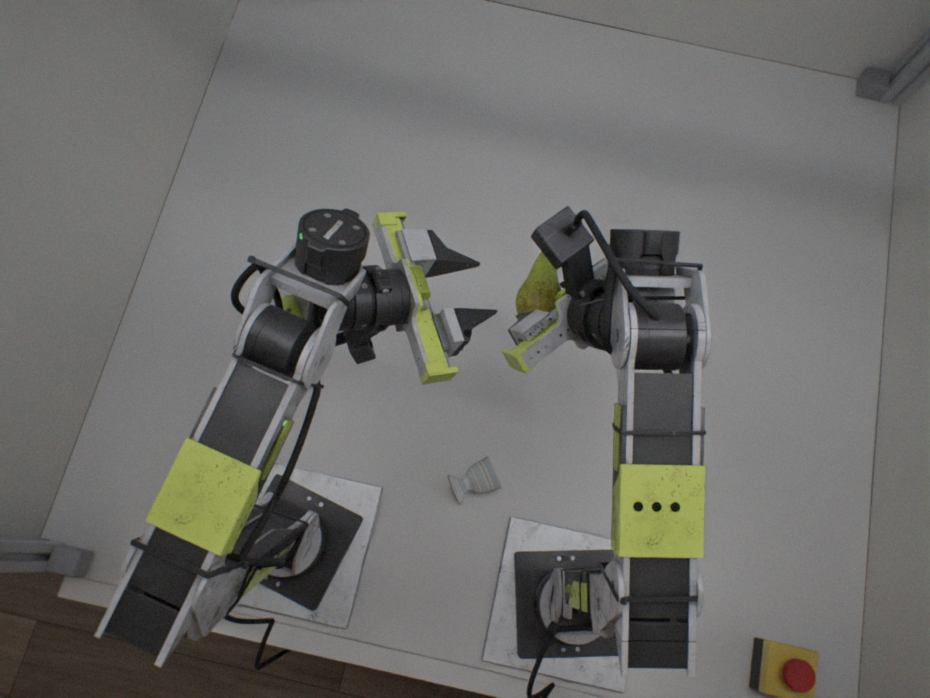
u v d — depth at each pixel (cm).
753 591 106.6
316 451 109.3
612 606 61.0
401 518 107.2
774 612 106.0
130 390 110.5
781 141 126.6
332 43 128.1
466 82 127.1
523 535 106.2
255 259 61.0
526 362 73.0
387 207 120.3
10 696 178.2
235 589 71.0
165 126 113.8
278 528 84.3
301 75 126.1
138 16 100.1
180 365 111.9
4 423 90.9
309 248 61.4
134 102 103.7
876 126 128.2
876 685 99.9
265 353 61.9
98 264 103.7
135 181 108.6
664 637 59.2
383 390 112.2
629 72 129.1
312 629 102.8
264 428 61.5
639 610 59.3
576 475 110.0
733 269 119.9
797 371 115.8
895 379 111.6
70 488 106.4
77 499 106.1
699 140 126.0
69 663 180.7
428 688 182.5
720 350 116.1
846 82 130.4
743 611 105.8
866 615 105.7
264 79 125.6
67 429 105.2
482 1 131.7
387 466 109.1
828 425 113.6
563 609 88.2
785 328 117.6
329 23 129.1
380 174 121.8
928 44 116.3
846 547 108.8
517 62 128.6
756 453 112.0
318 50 127.6
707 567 107.2
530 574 103.4
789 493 110.6
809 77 130.3
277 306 67.3
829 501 110.5
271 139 122.7
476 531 107.2
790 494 110.6
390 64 127.5
